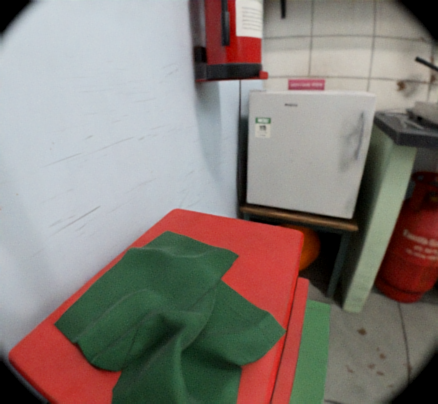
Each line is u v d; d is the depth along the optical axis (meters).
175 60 0.533
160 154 0.537
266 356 0.212
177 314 0.215
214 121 0.782
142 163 0.486
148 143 0.494
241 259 0.339
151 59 0.459
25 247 0.287
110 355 0.199
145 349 0.212
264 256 0.343
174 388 0.163
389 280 1.041
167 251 0.341
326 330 0.421
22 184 0.275
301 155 0.886
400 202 0.762
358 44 1.034
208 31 0.538
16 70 0.242
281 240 0.375
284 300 0.271
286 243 0.368
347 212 0.905
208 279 0.290
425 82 0.975
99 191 0.394
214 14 0.506
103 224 0.412
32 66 0.259
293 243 0.367
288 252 0.348
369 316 1.006
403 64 0.987
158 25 0.457
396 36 0.947
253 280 0.302
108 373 0.199
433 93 0.978
